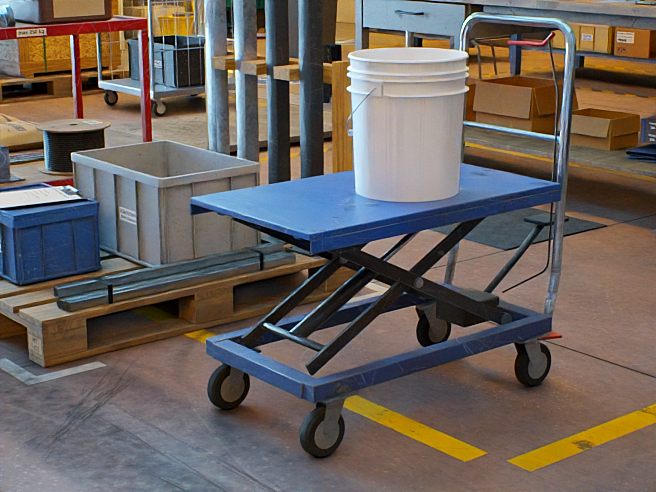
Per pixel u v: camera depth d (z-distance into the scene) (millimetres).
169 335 4039
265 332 3410
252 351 3315
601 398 3521
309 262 4341
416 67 3152
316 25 4277
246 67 4533
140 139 7118
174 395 3565
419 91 3170
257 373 3238
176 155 4742
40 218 4069
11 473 3083
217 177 4244
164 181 4118
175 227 4188
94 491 2985
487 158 6828
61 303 3865
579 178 6318
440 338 3910
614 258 4900
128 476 3062
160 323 4108
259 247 4298
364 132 3257
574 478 3034
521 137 6166
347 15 14554
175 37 8187
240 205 3228
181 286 4055
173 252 4203
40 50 9053
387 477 3047
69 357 3828
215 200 3284
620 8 5219
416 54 3430
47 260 4123
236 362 3306
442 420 3380
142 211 4242
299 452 3189
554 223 3559
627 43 9378
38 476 3066
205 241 4274
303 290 3465
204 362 3820
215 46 4725
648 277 4649
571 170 6508
